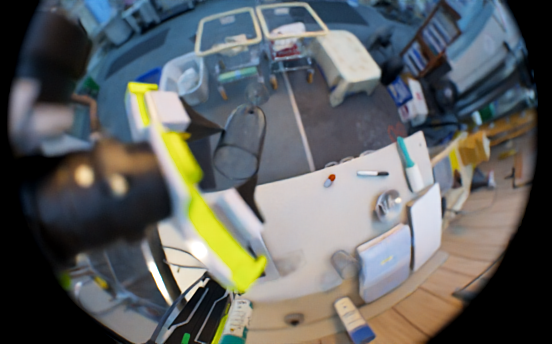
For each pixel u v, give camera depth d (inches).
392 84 56.86
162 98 4.22
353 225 15.17
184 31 78.97
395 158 17.74
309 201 16.53
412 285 7.44
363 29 77.74
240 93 60.99
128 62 74.15
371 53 65.41
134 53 76.95
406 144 18.34
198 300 4.81
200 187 48.89
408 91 49.04
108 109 61.72
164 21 86.64
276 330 8.45
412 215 13.04
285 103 59.19
